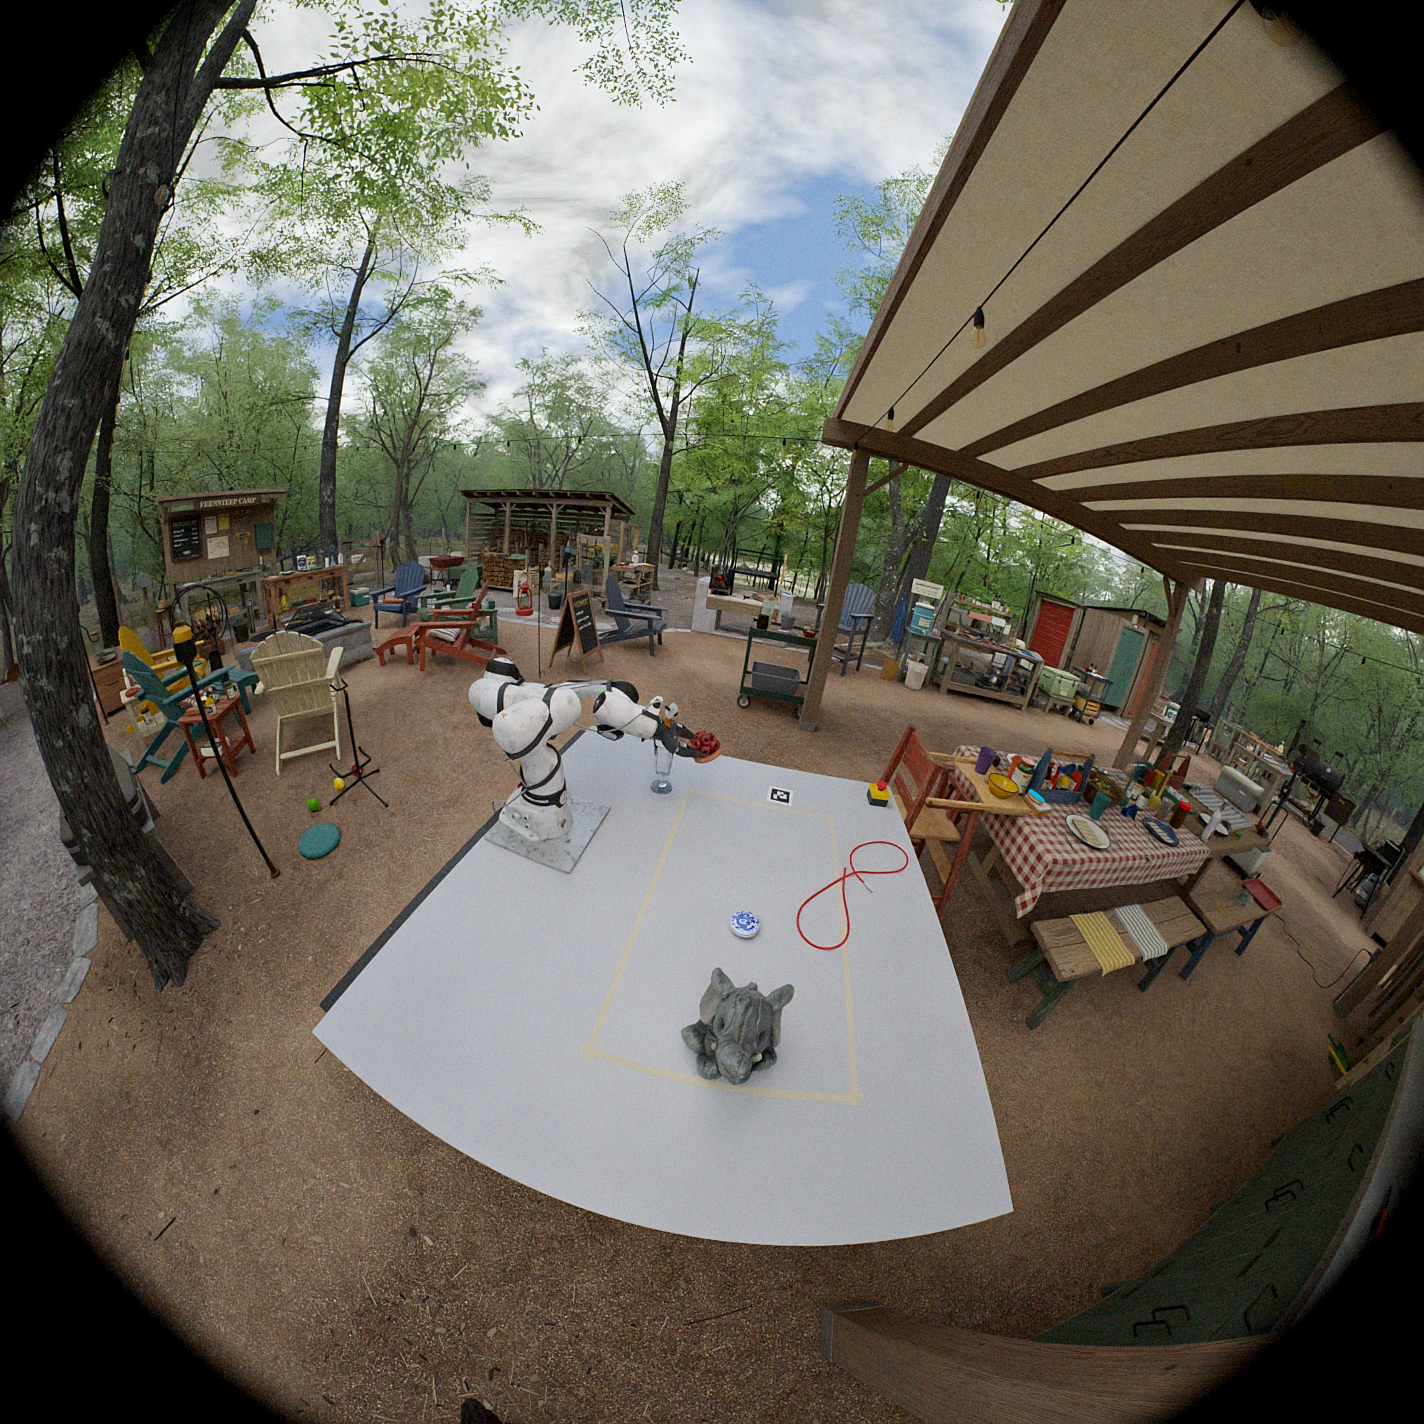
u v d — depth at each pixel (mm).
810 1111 398
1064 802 1411
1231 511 1123
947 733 3960
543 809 888
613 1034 500
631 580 7358
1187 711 2916
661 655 4991
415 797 1777
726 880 914
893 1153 309
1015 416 1798
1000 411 1795
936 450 2580
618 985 597
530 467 11911
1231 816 1187
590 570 7393
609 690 1119
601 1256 279
